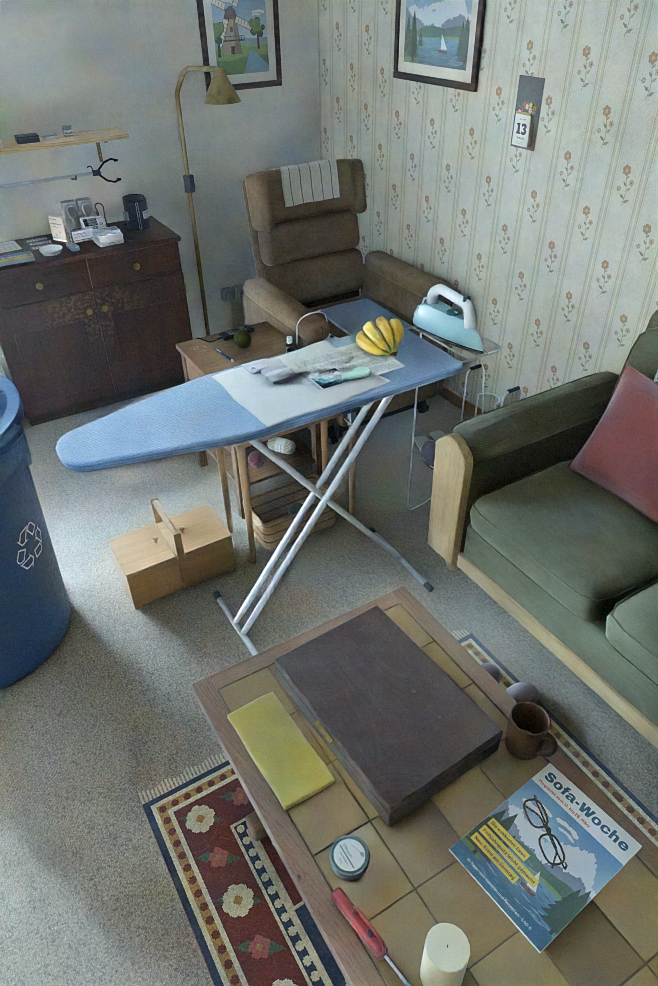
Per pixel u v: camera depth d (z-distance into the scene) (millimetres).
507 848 1273
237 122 3579
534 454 2401
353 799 1359
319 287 3440
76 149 3266
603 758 1990
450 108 2927
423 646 1660
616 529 2120
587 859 1254
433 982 1066
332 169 3240
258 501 2775
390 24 3073
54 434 3424
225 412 1824
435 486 2402
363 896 1218
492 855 1263
